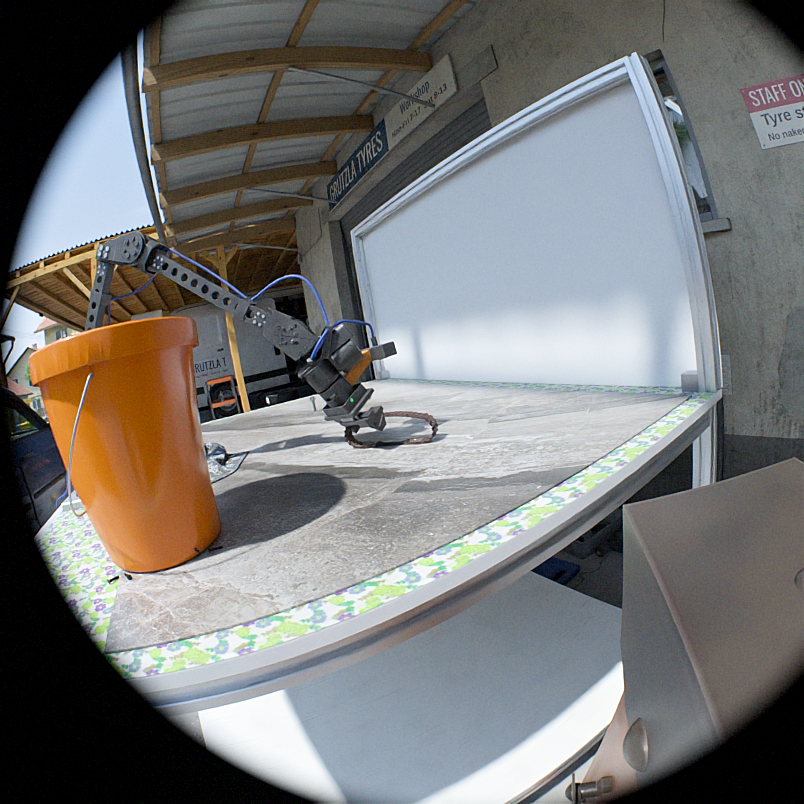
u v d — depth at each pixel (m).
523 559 0.409
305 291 5.876
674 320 0.773
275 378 8.183
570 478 0.489
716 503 0.117
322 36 1.922
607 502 0.493
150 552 0.326
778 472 0.119
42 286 4.107
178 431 0.381
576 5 1.410
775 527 0.090
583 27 1.442
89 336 0.277
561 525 0.434
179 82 1.497
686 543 0.102
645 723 0.085
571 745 0.527
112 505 0.302
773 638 0.052
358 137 3.548
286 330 0.684
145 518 0.326
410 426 0.897
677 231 0.683
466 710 0.689
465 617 1.061
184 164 2.846
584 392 0.913
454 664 0.861
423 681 0.805
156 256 0.620
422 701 0.731
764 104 0.954
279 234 7.295
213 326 7.543
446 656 0.896
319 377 0.707
